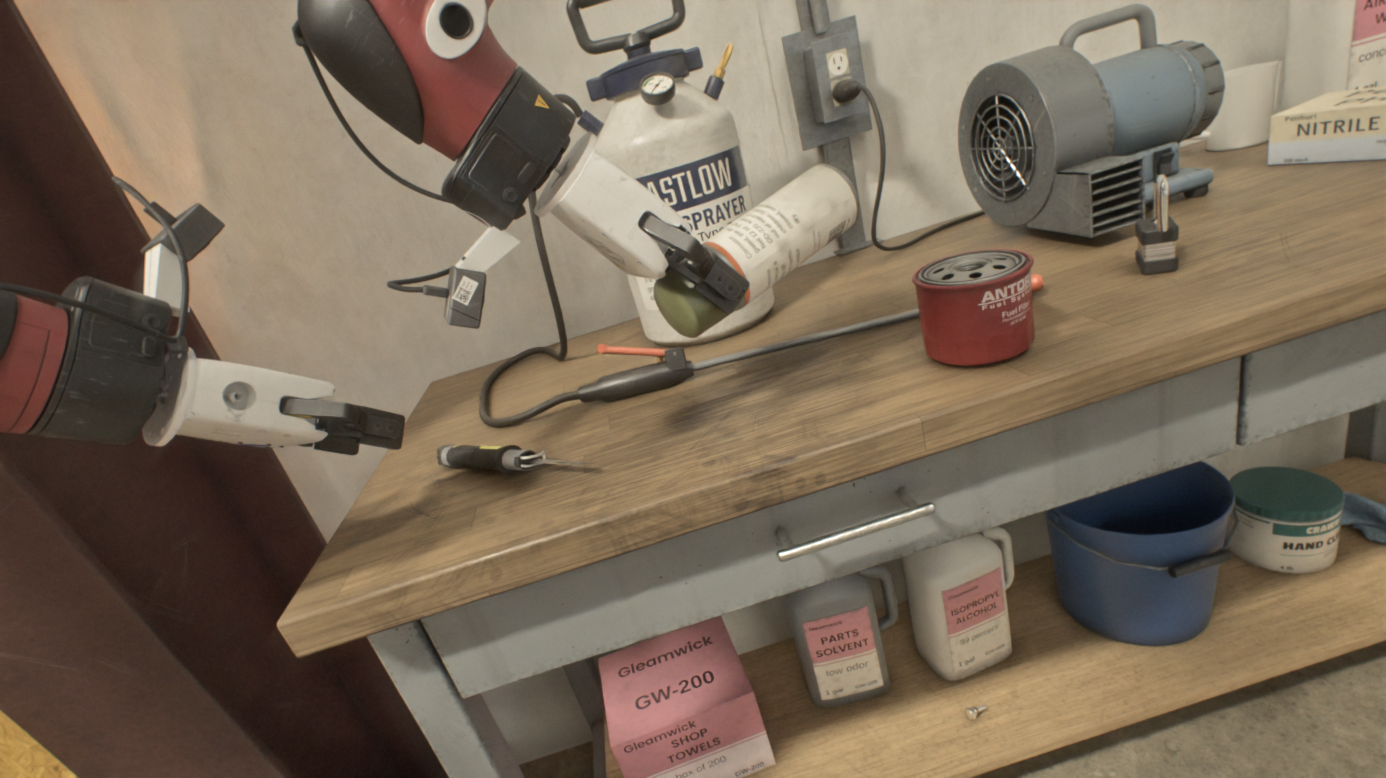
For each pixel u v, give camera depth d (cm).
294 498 104.8
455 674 62.6
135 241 89.0
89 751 76.6
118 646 70.9
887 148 110.7
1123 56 85.6
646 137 77.9
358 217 104.0
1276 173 86.3
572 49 99.6
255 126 97.8
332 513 121.1
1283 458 145.5
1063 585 118.3
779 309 93.2
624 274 112.5
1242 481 120.8
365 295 108.3
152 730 76.7
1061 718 103.5
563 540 54.4
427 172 103.1
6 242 79.1
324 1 39.1
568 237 109.3
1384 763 102.3
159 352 44.6
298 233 103.6
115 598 68.3
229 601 96.8
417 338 111.8
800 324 84.8
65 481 76.9
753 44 102.7
